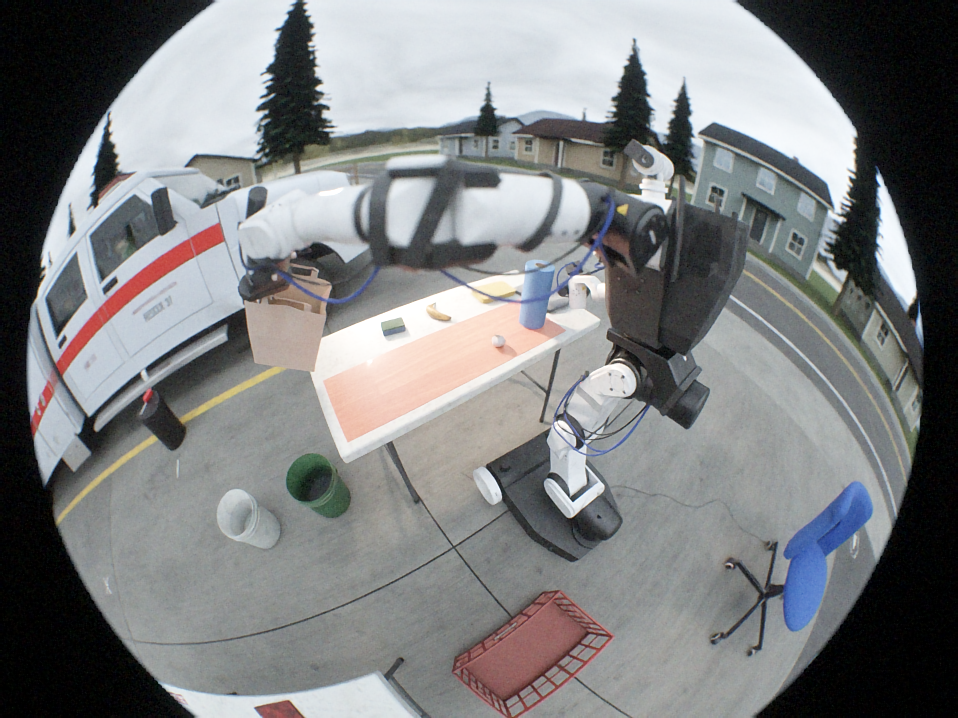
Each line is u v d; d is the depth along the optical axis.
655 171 0.374
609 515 0.938
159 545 0.700
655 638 0.700
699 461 1.433
